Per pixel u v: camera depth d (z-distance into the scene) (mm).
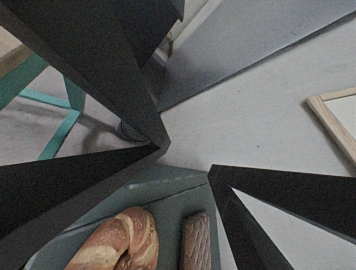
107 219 114
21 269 129
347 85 237
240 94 425
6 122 362
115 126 655
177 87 813
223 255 279
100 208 111
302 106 278
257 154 309
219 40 637
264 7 473
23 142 378
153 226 130
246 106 388
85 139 521
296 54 334
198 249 184
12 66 77
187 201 228
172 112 777
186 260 163
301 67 312
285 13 386
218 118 458
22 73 90
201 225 209
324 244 188
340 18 290
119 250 94
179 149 565
